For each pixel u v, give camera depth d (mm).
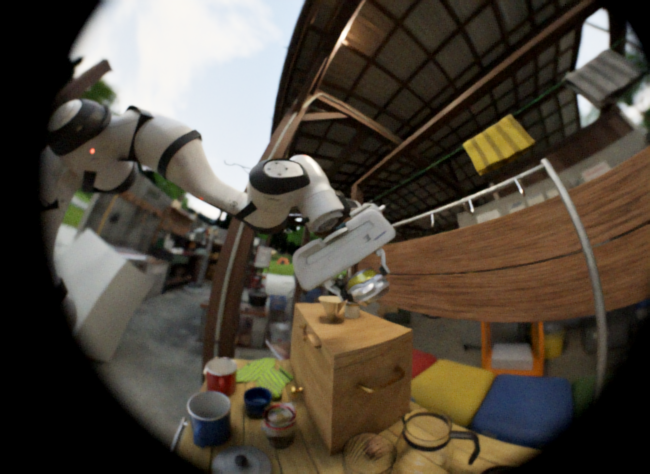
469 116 2252
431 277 411
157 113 129
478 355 892
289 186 231
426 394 299
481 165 378
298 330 349
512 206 1568
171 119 146
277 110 1559
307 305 453
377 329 288
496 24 786
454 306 314
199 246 2403
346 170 3494
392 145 1785
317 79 1103
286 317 2181
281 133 876
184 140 160
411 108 2010
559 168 1108
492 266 276
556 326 519
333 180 3706
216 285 402
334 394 136
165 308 924
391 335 253
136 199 996
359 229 260
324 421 111
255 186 203
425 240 482
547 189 1187
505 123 323
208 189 225
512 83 1446
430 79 1565
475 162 396
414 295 435
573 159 937
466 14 782
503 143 327
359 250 240
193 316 1128
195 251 2452
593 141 676
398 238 7956
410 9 798
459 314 293
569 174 945
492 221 312
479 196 280
